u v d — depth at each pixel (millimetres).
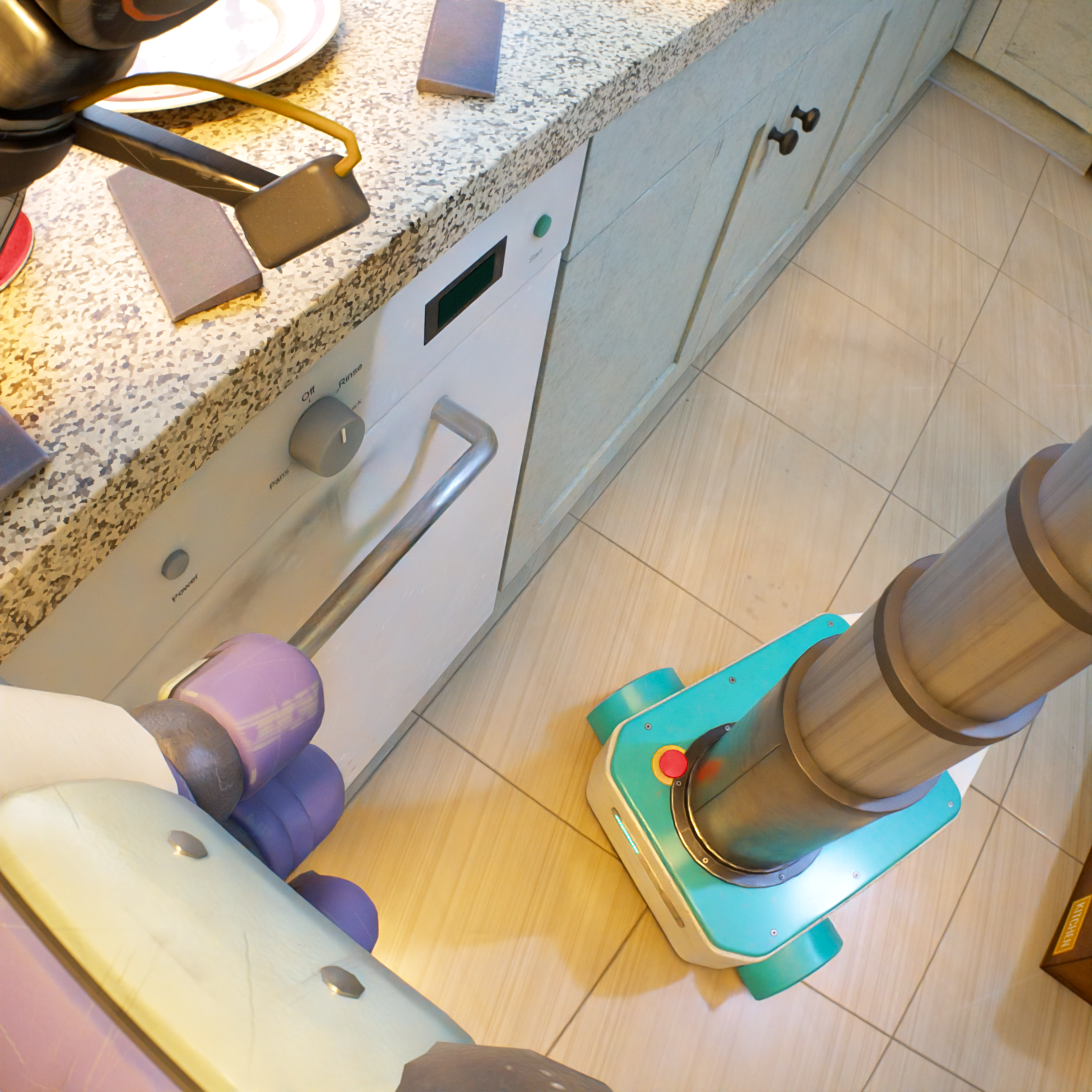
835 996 1100
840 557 1439
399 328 492
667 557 1400
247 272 369
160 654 474
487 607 1141
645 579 1376
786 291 1730
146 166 187
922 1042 1074
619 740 1017
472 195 438
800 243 1812
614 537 1406
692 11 547
